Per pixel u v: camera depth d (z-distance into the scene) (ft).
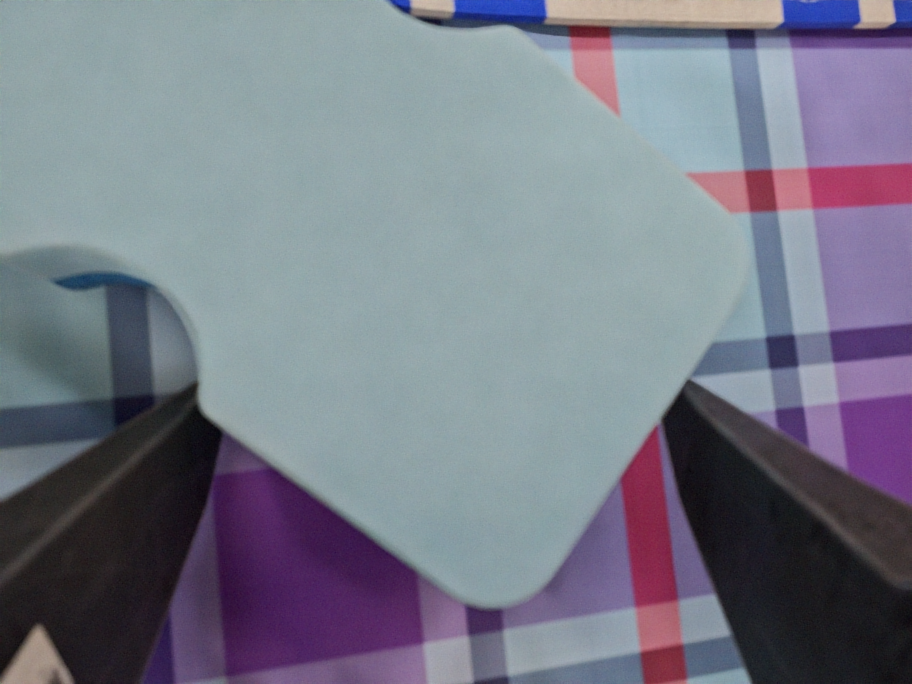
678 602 0.482
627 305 0.363
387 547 0.336
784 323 0.515
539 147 0.358
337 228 0.337
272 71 0.335
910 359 0.532
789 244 0.521
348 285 0.337
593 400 0.357
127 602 0.317
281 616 0.434
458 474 0.342
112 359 0.428
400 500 0.336
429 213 0.346
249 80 0.333
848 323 0.525
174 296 0.322
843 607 0.265
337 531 0.444
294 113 0.336
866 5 0.539
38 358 0.420
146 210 0.321
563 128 0.361
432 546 0.338
